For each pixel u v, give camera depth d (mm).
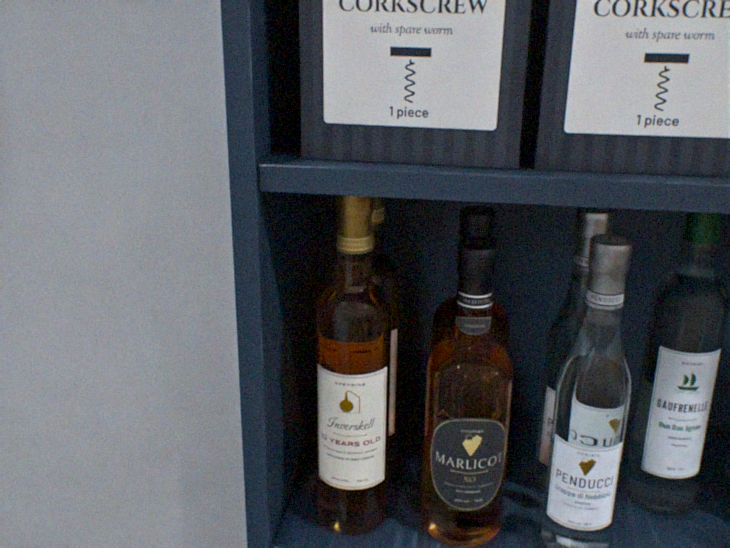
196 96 995
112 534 1256
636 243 947
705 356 783
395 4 628
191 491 1207
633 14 607
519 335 1008
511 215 956
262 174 668
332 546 802
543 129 644
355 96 658
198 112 1002
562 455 755
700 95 622
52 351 1153
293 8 758
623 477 913
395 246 988
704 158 638
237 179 666
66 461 1218
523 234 962
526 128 811
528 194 644
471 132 653
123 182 1048
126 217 1064
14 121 1038
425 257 988
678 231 936
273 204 727
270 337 746
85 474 1222
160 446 1186
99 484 1225
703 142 634
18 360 1166
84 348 1144
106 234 1077
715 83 618
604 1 607
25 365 1167
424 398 1057
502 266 979
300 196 837
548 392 841
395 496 876
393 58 642
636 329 985
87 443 1201
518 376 1028
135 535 1250
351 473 787
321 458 801
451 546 804
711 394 807
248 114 645
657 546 808
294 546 802
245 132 651
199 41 971
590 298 712
